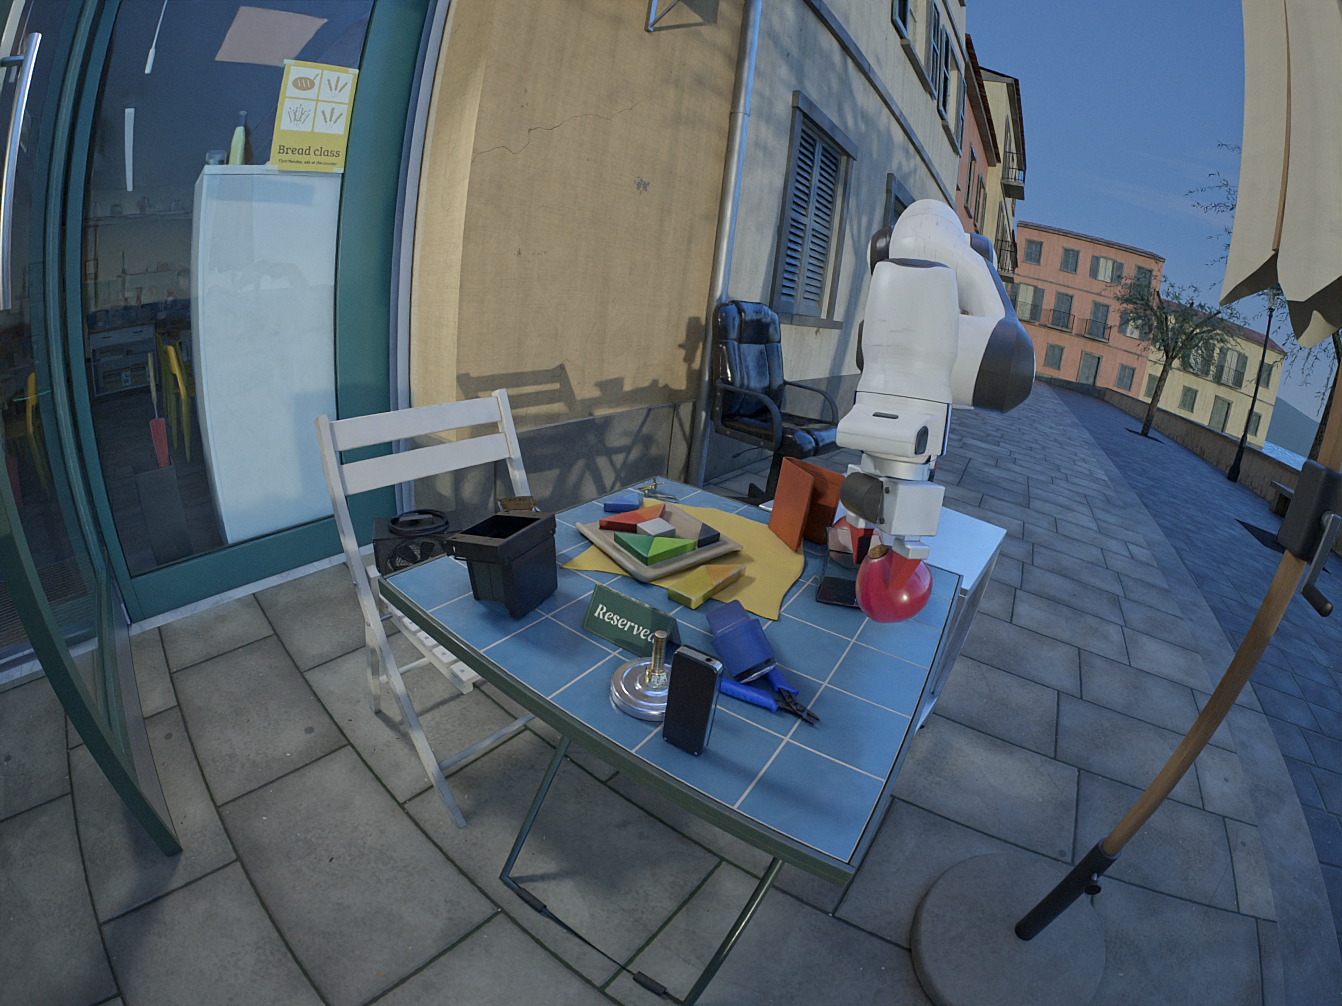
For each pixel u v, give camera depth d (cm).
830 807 37.4
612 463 248.1
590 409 229.3
